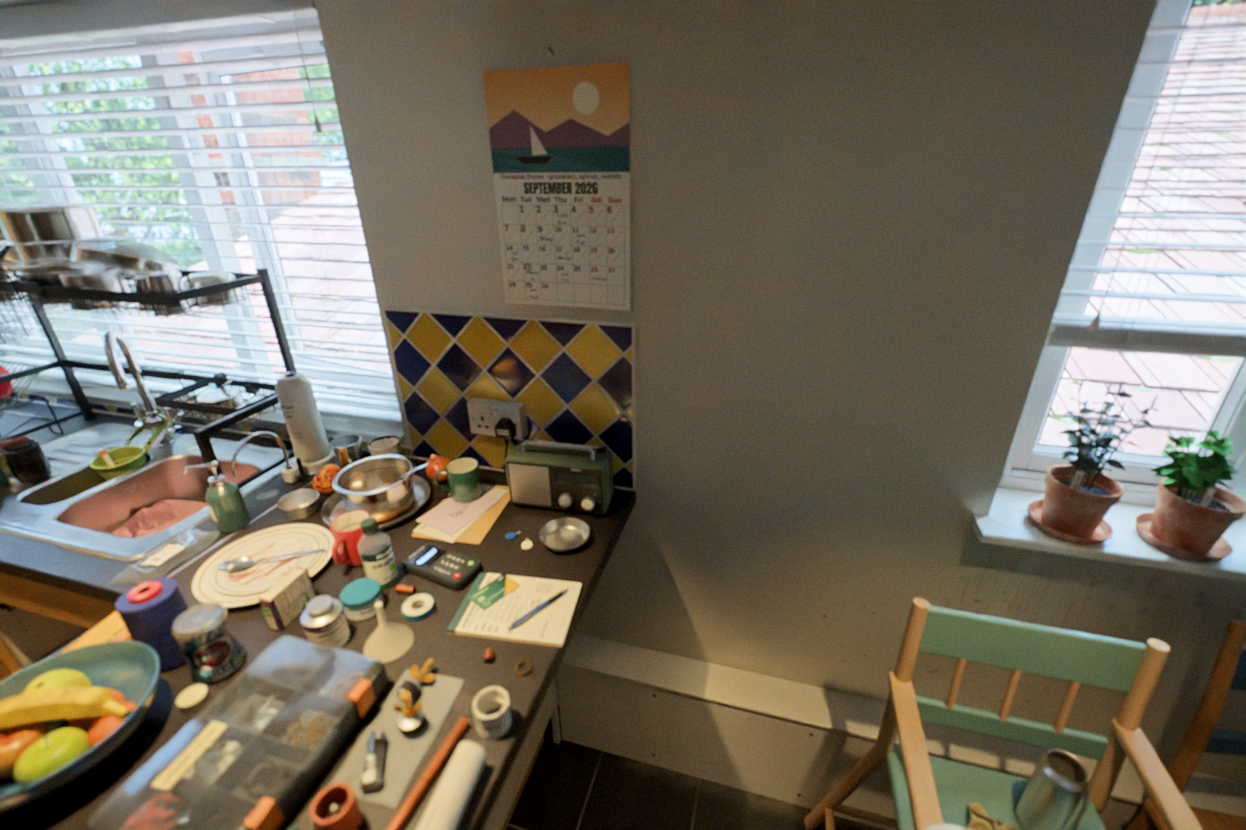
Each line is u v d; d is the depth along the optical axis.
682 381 1.216
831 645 1.403
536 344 1.271
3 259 1.314
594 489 1.226
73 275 1.214
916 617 0.983
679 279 1.124
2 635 1.388
